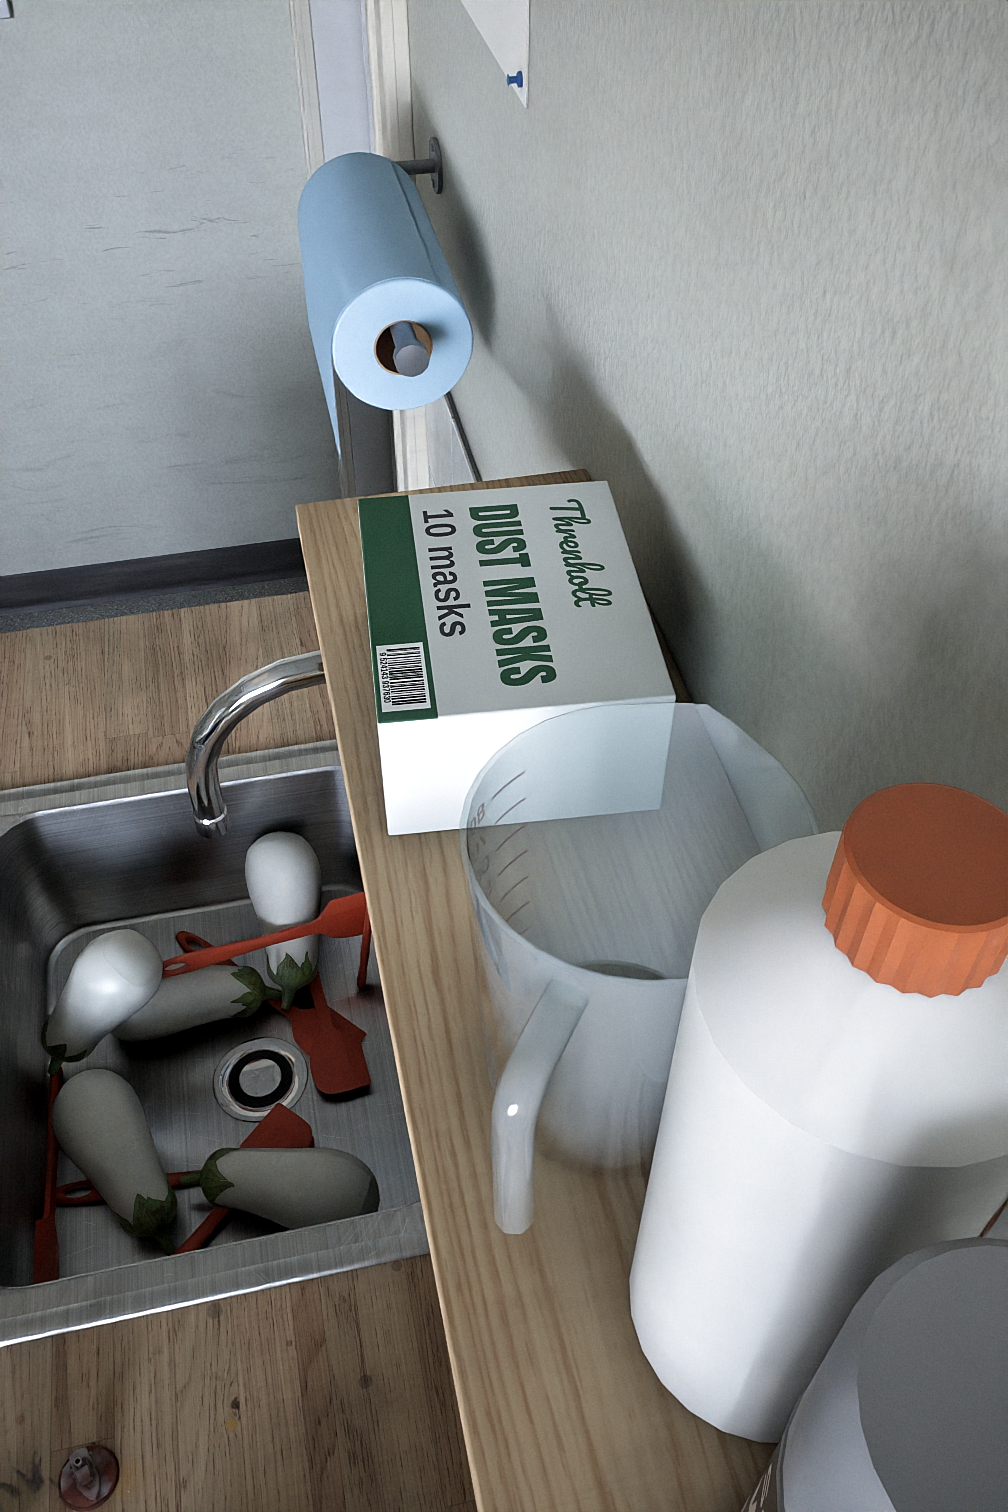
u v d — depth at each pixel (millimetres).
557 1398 399
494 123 844
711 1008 274
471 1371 404
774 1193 279
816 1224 279
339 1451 859
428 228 954
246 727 1322
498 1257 429
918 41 335
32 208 2221
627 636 537
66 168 2187
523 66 738
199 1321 916
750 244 463
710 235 500
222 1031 1271
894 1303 224
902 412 374
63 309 2360
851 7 366
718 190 485
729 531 530
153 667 1383
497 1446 389
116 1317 915
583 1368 405
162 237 2305
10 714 1333
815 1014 259
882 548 399
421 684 517
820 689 464
